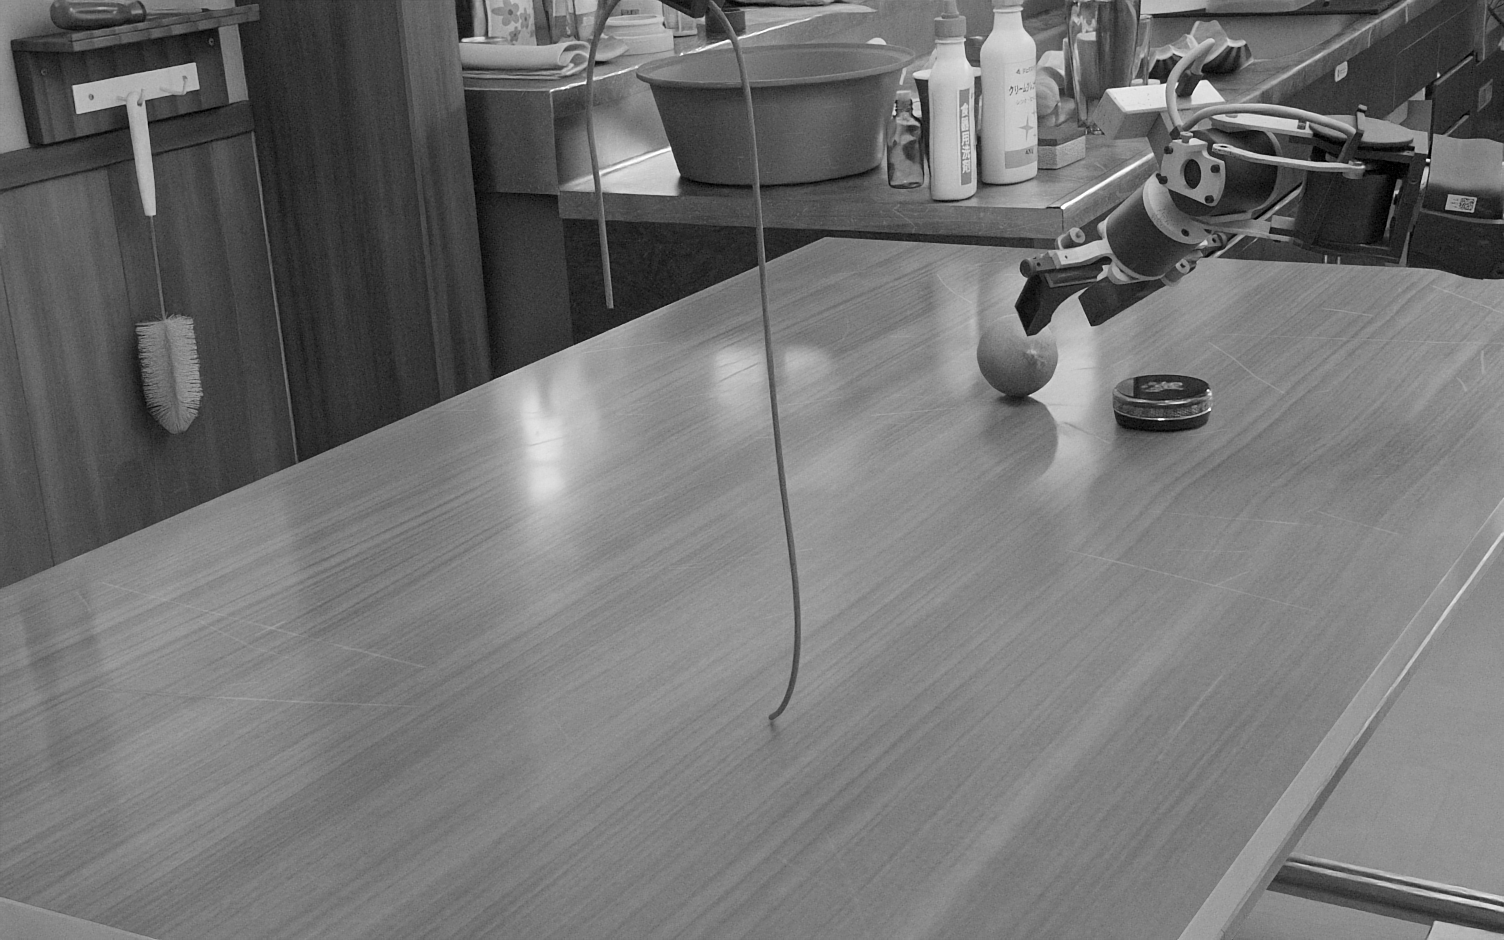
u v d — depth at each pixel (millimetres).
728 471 1489
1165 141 1431
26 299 2153
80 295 2216
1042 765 1024
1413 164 1350
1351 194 1367
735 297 1993
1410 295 1844
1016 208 2165
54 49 2084
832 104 2320
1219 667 1123
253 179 2432
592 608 1254
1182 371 1663
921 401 1627
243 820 1020
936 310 1899
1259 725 1054
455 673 1173
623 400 1678
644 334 1878
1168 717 1068
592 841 977
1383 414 1527
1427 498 1354
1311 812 1071
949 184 2210
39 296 2167
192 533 1428
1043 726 1066
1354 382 1607
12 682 1201
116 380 2271
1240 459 1449
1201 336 1759
